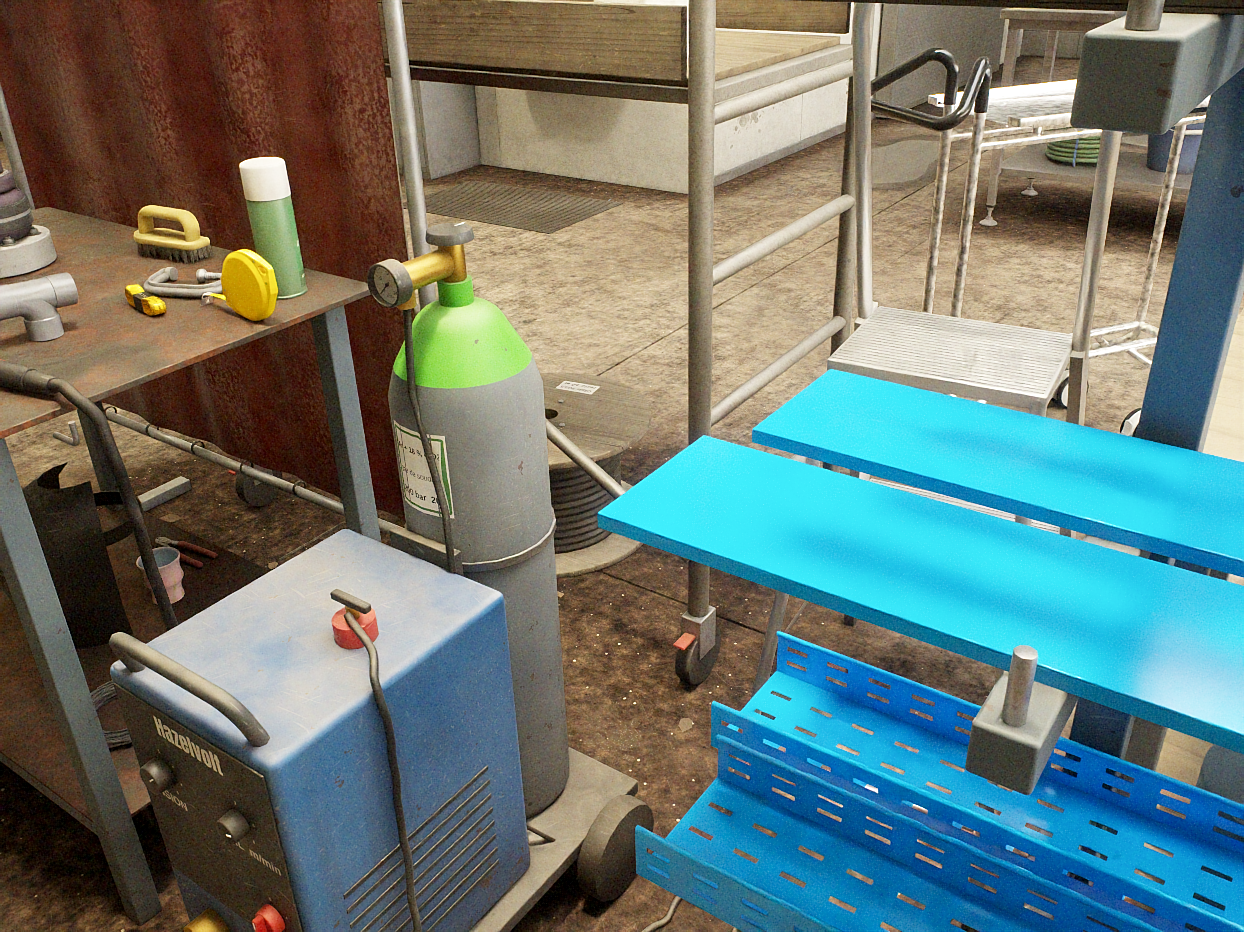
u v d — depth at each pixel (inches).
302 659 49.23
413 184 64.96
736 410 127.40
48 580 55.05
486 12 70.11
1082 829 41.13
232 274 60.31
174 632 51.33
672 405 129.13
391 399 54.55
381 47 62.41
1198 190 32.67
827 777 42.48
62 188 89.66
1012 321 149.97
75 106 83.30
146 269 70.53
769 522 32.02
